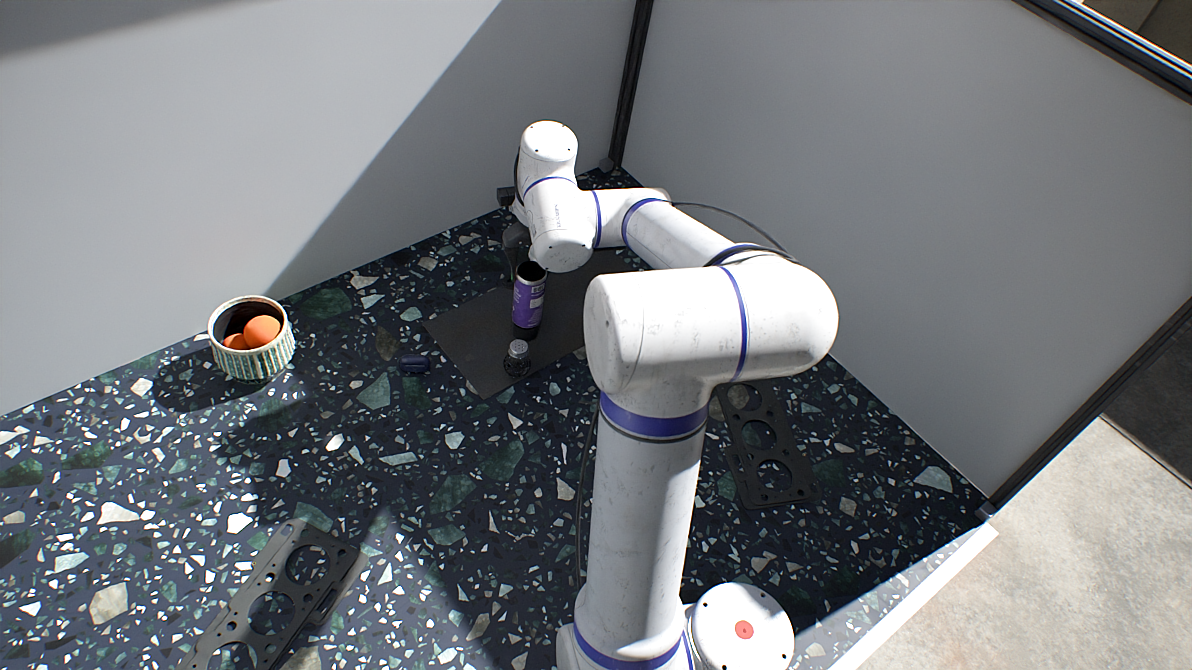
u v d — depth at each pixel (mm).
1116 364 1465
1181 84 1191
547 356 1904
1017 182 1468
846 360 1982
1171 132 1248
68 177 1408
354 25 1556
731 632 1265
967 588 2460
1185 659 2406
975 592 2455
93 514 1547
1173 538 2660
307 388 1775
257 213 1707
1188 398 3047
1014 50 1377
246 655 1428
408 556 1573
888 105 1605
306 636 1460
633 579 1097
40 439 1627
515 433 1770
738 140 1958
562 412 1818
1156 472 2816
